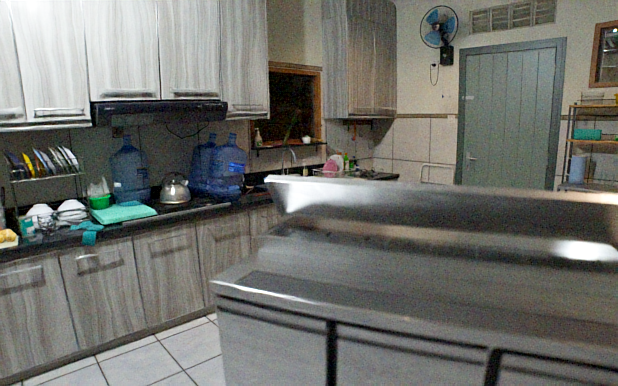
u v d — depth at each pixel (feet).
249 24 8.979
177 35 7.791
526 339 2.747
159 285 7.577
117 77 7.094
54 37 6.180
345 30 11.369
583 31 8.816
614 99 8.443
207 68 8.436
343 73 11.765
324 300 3.590
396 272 4.176
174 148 9.379
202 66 8.341
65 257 6.203
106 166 8.265
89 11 6.493
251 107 9.457
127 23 7.018
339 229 5.177
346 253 4.451
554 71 9.470
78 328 6.506
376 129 14.672
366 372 3.472
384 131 14.398
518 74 10.250
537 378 2.786
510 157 10.900
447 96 12.155
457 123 12.048
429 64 12.419
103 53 6.818
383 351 3.343
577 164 8.970
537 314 3.100
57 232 6.466
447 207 4.371
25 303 5.826
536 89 9.952
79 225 6.769
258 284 3.975
